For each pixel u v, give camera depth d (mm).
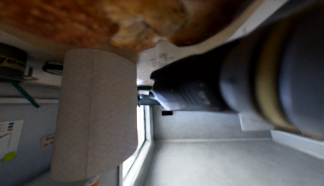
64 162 100
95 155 106
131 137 143
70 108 110
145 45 89
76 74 117
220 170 1379
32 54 136
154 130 2562
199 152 1888
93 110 113
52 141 364
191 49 139
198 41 65
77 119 107
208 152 1874
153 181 1235
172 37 67
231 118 2478
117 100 131
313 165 1400
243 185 1123
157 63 183
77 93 113
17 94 289
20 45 116
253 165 1454
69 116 108
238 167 1424
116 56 141
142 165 1240
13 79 115
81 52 122
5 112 265
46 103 356
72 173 98
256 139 2331
